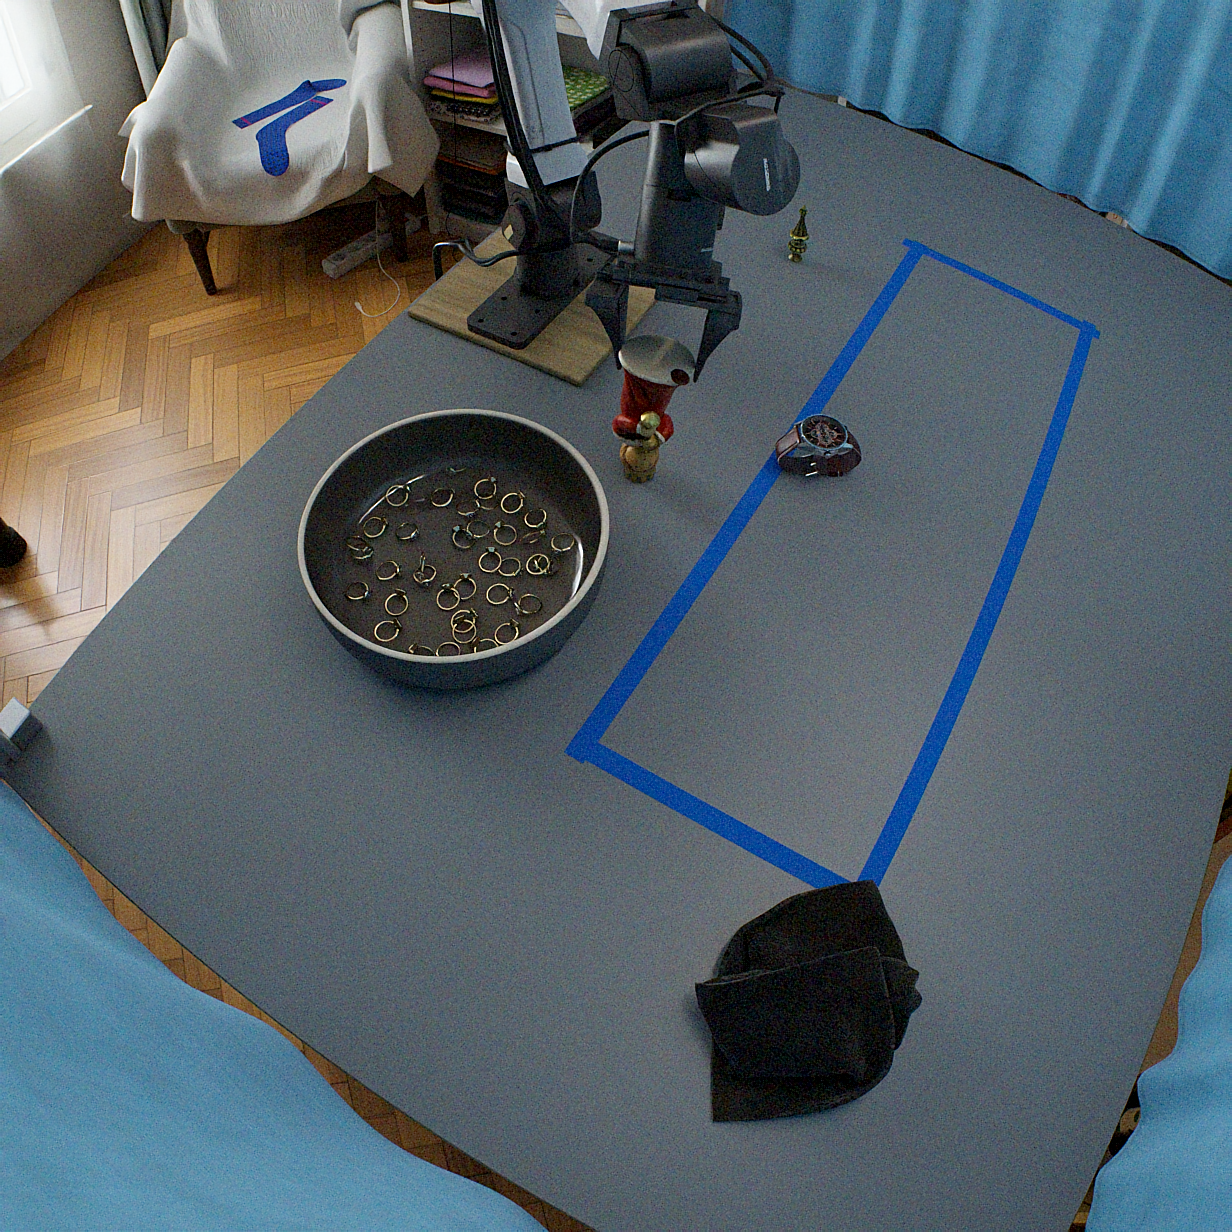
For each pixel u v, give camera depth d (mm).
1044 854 661
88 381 2218
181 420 2127
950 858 663
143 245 2518
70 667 752
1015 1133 554
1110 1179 508
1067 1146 544
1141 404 905
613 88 589
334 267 2340
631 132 1150
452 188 2316
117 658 756
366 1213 270
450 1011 615
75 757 709
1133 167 1029
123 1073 237
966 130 1132
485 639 747
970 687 735
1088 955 618
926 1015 604
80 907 536
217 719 728
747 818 685
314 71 2178
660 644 758
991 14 968
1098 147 1034
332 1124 459
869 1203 537
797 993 591
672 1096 584
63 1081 189
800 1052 567
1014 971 616
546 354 912
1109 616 768
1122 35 883
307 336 2258
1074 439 874
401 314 961
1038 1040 588
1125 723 714
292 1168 286
